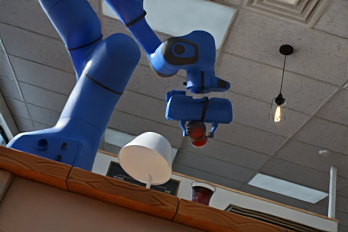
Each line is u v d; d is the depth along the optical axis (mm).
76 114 880
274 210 4728
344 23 3121
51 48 4443
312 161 5227
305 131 4635
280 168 5646
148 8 3494
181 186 4685
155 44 1219
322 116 4286
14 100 5872
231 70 3987
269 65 3766
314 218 4761
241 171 6071
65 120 875
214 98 1143
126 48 911
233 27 3458
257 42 3546
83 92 909
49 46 4419
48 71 4899
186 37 1137
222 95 4411
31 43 4455
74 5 964
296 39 3397
